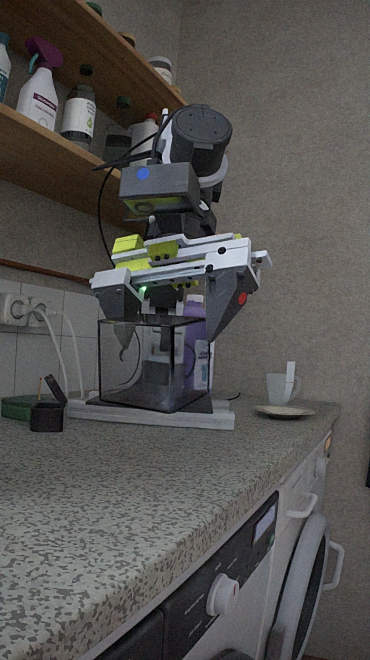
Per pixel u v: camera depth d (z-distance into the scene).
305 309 1.316
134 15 1.307
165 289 0.814
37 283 1.020
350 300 1.255
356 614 1.146
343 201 1.280
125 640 0.279
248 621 0.579
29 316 0.950
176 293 0.816
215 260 0.410
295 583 0.771
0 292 0.914
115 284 0.455
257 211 1.407
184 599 0.360
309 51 1.350
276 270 1.366
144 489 0.430
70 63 0.938
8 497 0.366
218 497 0.418
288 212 1.359
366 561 1.158
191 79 1.560
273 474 0.551
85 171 0.849
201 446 0.638
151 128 1.104
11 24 0.769
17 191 0.944
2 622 0.183
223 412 0.785
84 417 0.788
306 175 1.338
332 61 1.311
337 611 1.175
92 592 0.228
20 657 0.162
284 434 0.753
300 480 0.814
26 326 0.968
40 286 1.024
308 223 1.328
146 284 0.463
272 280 1.370
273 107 1.402
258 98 1.429
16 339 0.960
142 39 1.363
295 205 1.350
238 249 0.405
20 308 0.896
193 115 0.421
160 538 0.315
